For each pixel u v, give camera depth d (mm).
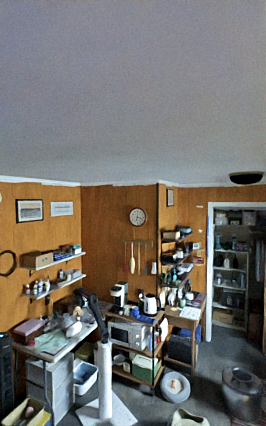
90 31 329
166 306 3138
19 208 2459
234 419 2326
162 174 2248
